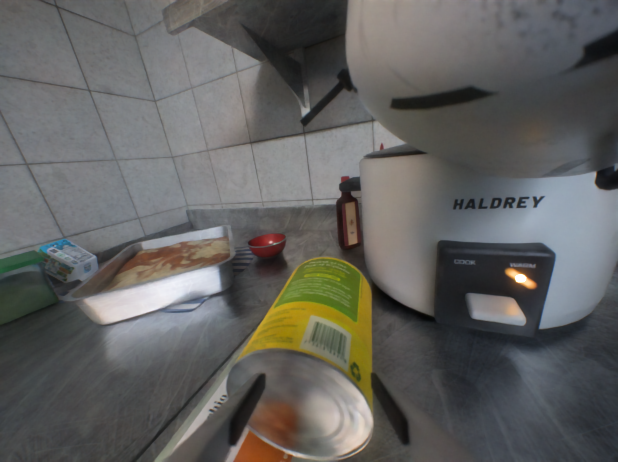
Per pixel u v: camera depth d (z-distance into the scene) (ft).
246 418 0.208
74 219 2.175
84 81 2.216
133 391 0.849
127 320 1.292
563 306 0.769
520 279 0.680
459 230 0.765
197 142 2.770
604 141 0.228
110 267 1.599
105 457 0.654
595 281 0.759
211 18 1.415
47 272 1.820
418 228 0.851
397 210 0.901
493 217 0.708
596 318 0.907
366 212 1.129
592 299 0.788
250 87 2.267
